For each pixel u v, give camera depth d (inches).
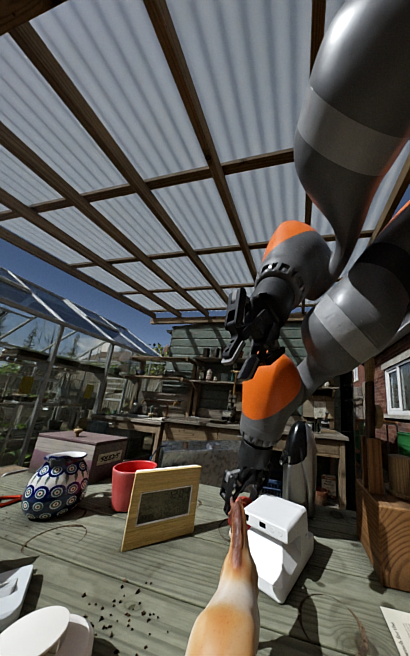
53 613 7.41
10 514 16.74
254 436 15.54
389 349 154.47
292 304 12.80
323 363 13.11
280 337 100.50
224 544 15.59
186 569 12.83
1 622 8.56
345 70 6.96
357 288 11.20
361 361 12.44
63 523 16.26
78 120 30.39
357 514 18.07
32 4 17.96
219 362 102.63
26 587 10.05
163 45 23.19
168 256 66.03
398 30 5.98
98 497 20.97
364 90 6.97
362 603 11.38
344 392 103.68
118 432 83.04
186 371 107.35
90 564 12.54
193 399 102.37
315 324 12.33
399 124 7.60
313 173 9.43
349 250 12.84
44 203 48.81
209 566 13.23
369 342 11.26
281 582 11.25
